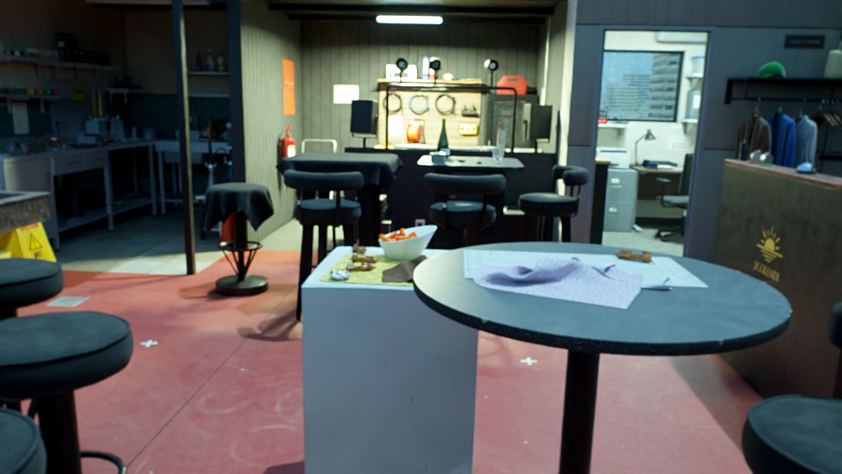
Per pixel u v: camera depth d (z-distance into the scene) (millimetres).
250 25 6074
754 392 3321
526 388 3303
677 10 5067
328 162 4251
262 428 2836
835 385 2643
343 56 7950
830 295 2695
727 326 1182
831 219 2708
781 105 4847
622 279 1462
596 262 1547
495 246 1808
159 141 7702
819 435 1271
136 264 5569
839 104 5134
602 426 2928
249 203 4589
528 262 1591
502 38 7787
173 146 7704
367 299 1930
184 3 6451
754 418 1356
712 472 2577
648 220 8120
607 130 7929
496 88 5829
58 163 5896
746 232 3507
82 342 1657
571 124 5298
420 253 2257
